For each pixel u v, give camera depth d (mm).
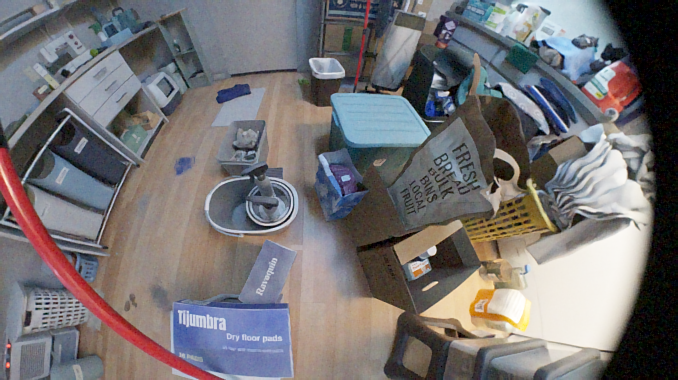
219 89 1723
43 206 482
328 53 1223
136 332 136
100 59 654
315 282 762
